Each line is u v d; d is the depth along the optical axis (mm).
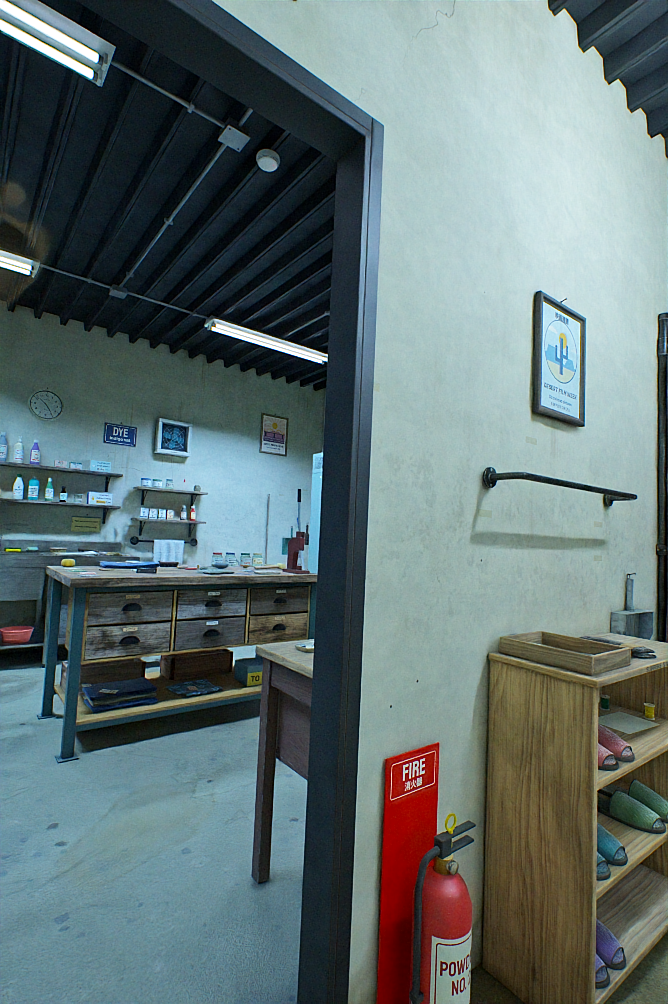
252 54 968
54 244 3358
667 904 1445
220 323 4229
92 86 2133
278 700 1655
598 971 1189
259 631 3022
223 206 2768
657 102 2086
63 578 2515
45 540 4396
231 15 942
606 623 1817
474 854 1330
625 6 1663
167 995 1200
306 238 3145
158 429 4949
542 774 1231
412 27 1260
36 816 1905
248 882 1600
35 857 1672
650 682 1644
